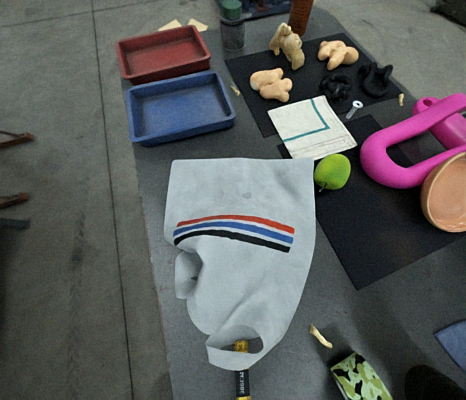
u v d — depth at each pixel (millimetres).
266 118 419
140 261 1085
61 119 1496
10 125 1466
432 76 1753
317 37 547
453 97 325
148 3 2205
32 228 1152
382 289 288
